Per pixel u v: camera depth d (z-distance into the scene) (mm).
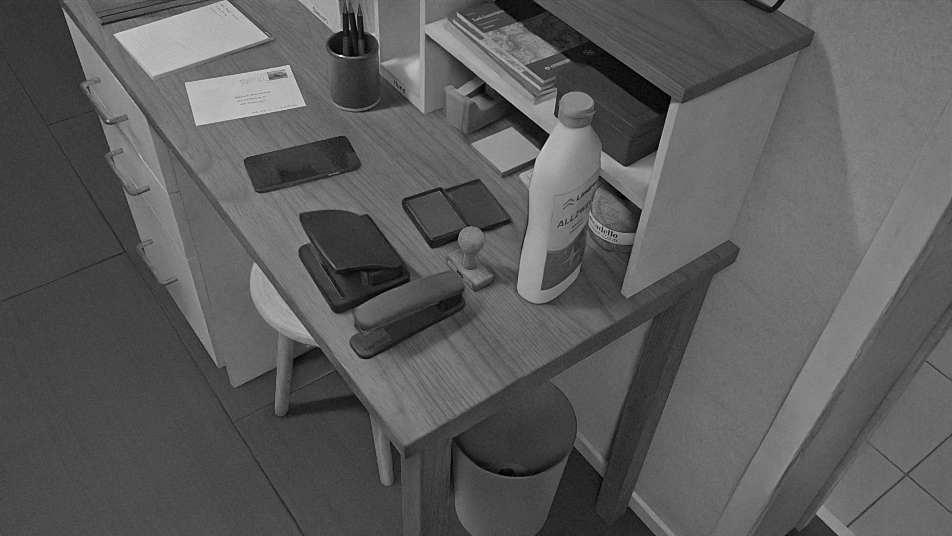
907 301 990
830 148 955
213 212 1478
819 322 1077
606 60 1019
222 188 1141
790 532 1656
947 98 821
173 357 1864
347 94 1249
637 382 1346
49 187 2216
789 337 1132
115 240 2098
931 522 1688
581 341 994
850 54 886
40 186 2216
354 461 1711
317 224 1002
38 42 2670
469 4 1195
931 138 838
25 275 2004
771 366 1185
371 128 1248
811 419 1144
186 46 1358
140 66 1324
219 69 1330
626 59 852
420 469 976
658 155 887
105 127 1648
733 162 988
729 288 1189
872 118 896
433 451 965
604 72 1001
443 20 1179
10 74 2545
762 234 1095
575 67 1005
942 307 1155
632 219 1043
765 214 1076
